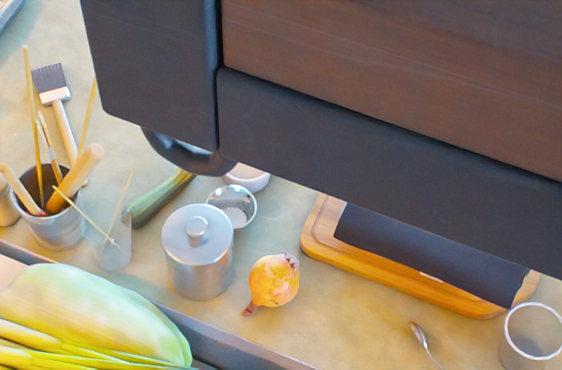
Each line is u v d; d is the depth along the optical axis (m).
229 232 1.408
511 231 0.199
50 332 1.312
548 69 0.163
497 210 0.195
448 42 0.167
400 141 0.191
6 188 1.489
